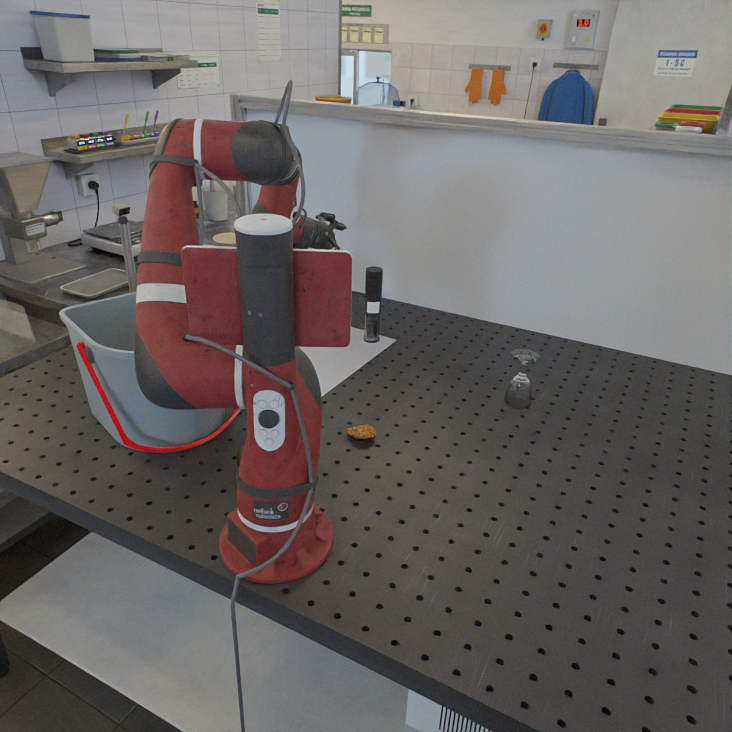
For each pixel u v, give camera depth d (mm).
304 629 1062
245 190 2310
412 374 1753
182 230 1081
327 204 2209
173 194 1079
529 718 888
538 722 884
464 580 1103
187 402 1055
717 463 1432
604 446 1475
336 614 1036
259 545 1072
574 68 5135
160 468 1352
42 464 1355
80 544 2038
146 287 1061
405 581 1096
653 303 1828
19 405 1556
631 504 1297
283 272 900
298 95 3876
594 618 1042
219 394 1043
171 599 1855
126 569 1951
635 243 1785
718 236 1683
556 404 1635
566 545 1186
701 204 1671
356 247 2223
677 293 1787
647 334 1871
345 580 1094
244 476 1064
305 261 938
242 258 889
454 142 1911
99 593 1868
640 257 1794
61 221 2463
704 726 895
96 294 2168
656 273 1791
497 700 910
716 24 4547
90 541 2051
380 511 1251
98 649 1705
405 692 1619
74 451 1398
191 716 1549
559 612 1050
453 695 931
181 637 1743
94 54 2526
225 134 1093
